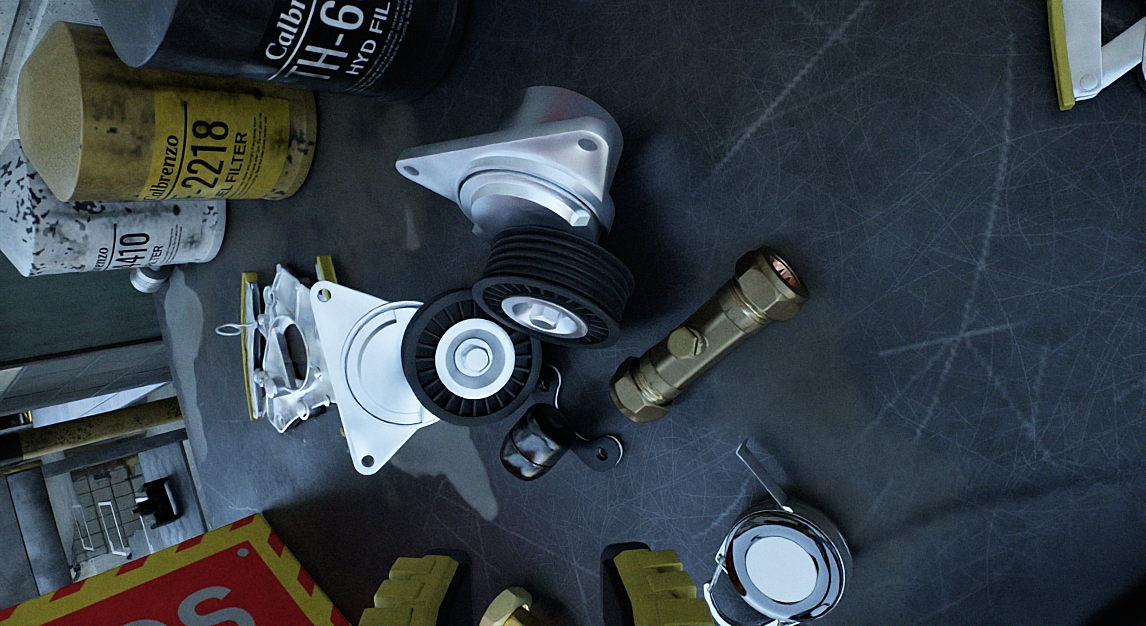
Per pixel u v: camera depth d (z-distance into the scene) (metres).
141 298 1.168
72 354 1.432
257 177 0.355
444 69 0.295
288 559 0.465
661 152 0.240
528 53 0.271
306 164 0.373
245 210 0.440
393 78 0.283
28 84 0.269
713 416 0.243
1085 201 0.161
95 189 0.292
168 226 0.420
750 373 0.232
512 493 0.315
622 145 0.235
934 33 0.178
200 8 0.197
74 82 0.261
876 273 0.200
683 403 0.250
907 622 0.207
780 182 0.215
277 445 0.460
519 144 0.195
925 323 0.193
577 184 0.203
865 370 0.206
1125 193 0.155
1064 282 0.168
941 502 0.196
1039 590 0.180
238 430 0.498
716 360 0.226
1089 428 0.168
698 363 0.223
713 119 0.226
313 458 0.429
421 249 0.330
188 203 0.428
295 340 0.420
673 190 0.240
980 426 0.187
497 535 0.327
